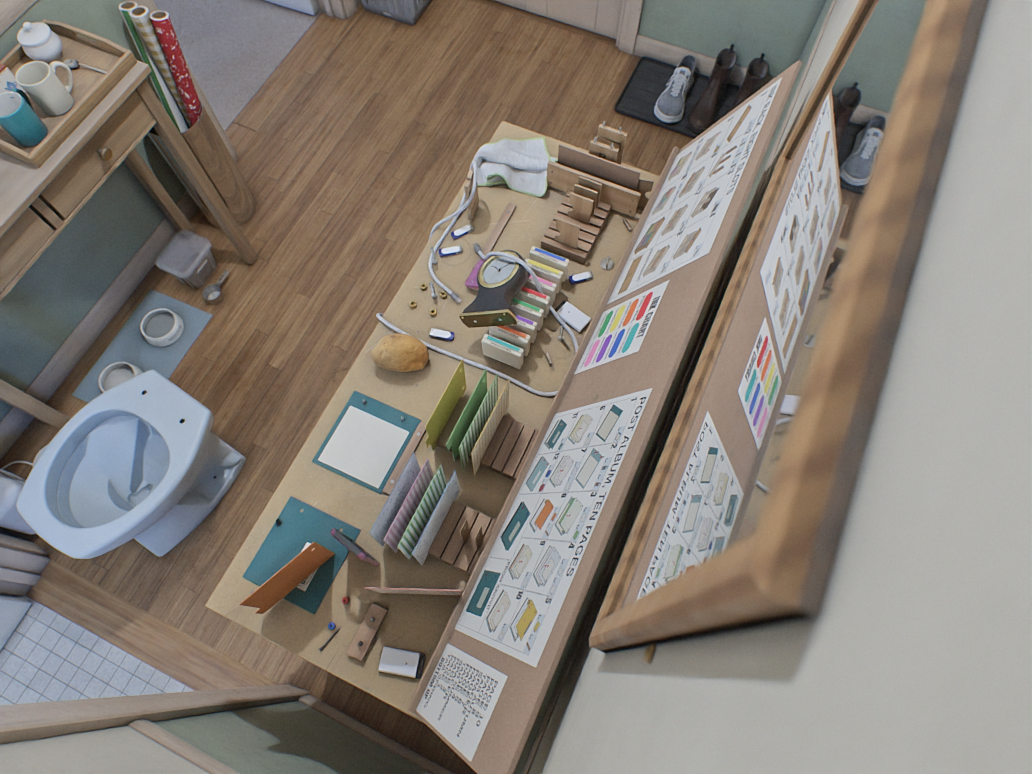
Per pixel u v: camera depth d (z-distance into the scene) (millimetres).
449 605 1231
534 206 1578
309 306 2397
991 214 199
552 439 1189
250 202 2513
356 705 1893
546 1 2875
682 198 1301
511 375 1409
